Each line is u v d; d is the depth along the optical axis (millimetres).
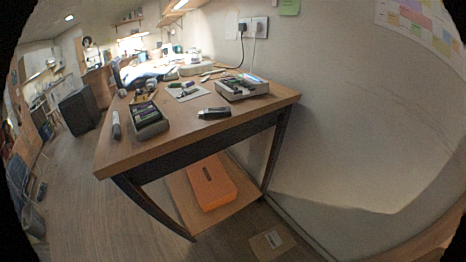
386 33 153
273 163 598
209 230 702
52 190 493
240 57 616
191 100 343
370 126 272
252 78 388
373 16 157
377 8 136
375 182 281
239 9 487
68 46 1691
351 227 372
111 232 534
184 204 680
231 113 296
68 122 1043
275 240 650
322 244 535
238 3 474
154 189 882
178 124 260
